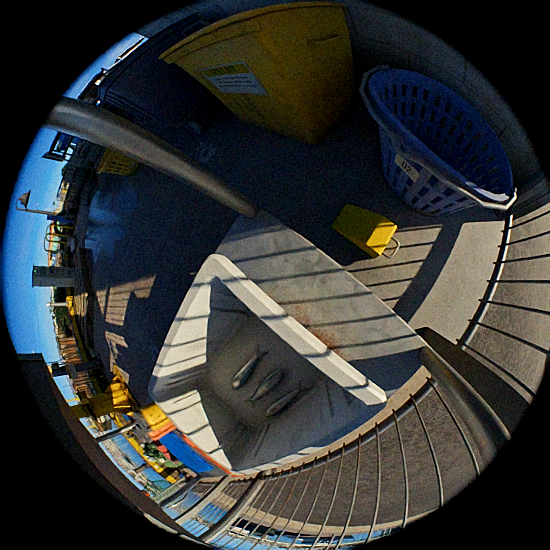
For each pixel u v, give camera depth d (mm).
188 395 412
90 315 1435
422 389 381
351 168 591
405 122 411
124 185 1125
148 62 182
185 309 285
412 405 375
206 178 259
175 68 323
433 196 335
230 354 444
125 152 126
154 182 935
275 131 671
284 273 414
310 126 509
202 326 336
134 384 1032
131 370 1026
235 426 402
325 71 309
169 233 844
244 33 114
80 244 1777
